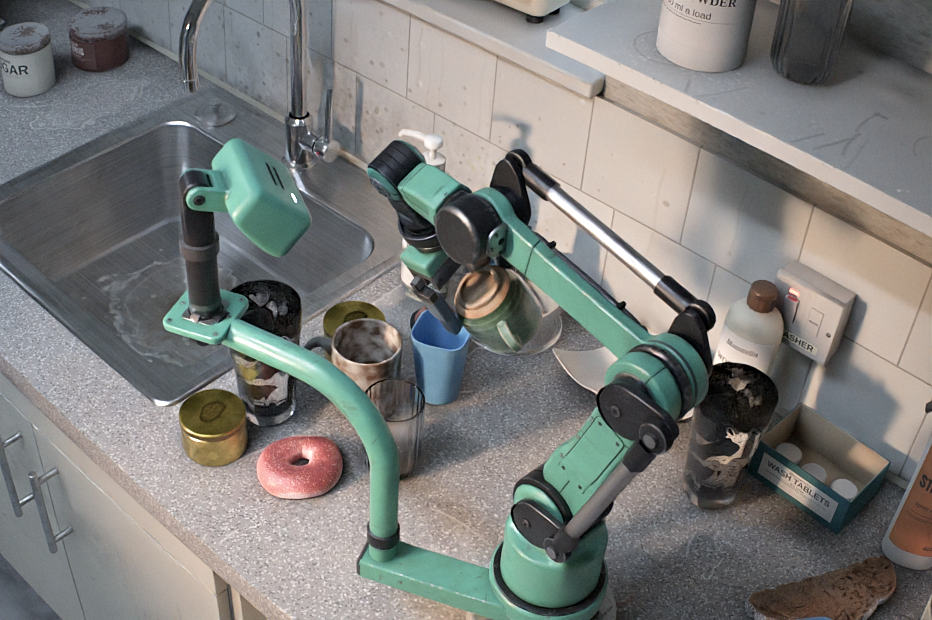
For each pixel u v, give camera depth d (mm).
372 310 1474
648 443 847
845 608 1220
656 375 873
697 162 1375
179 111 1877
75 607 1914
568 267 955
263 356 1044
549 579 1068
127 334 1733
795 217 1316
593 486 986
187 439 1315
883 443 1374
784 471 1335
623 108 1415
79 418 1370
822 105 1057
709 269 1438
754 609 1212
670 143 1389
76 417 1371
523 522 1040
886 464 1328
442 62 1581
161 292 1808
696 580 1258
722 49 1067
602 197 1502
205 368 1446
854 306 1316
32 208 1721
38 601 2222
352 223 1686
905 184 970
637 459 863
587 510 938
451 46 1556
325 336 1453
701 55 1071
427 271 1091
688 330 906
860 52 1146
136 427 1367
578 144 1488
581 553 1068
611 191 1487
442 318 1142
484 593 1120
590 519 944
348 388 1028
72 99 1894
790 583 1244
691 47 1069
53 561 1870
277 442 1335
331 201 1719
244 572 1226
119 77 1953
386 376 1357
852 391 1372
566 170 1522
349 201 1722
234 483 1316
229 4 1837
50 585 1962
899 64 1135
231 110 1874
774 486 1357
